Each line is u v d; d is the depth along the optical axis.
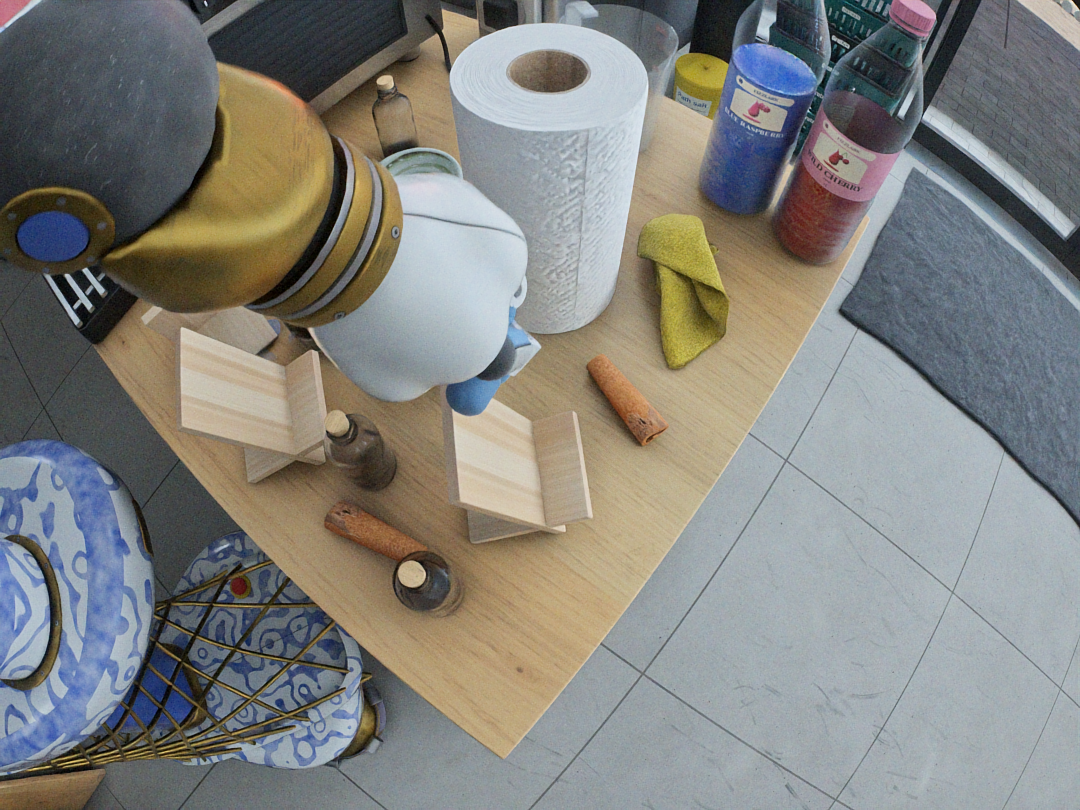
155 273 0.118
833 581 1.297
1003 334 1.520
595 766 1.174
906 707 1.172
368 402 0.495
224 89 0.132
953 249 1.633
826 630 1.257
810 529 1.343
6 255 0.091
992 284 1.587
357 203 0.159
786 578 1.306
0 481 0.472
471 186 0.222
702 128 0.603
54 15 0.070
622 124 0.313
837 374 1.481
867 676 1.210
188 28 0.096
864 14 1.136
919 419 1.433
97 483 0.483
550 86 0.360
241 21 0.407
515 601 0.439
